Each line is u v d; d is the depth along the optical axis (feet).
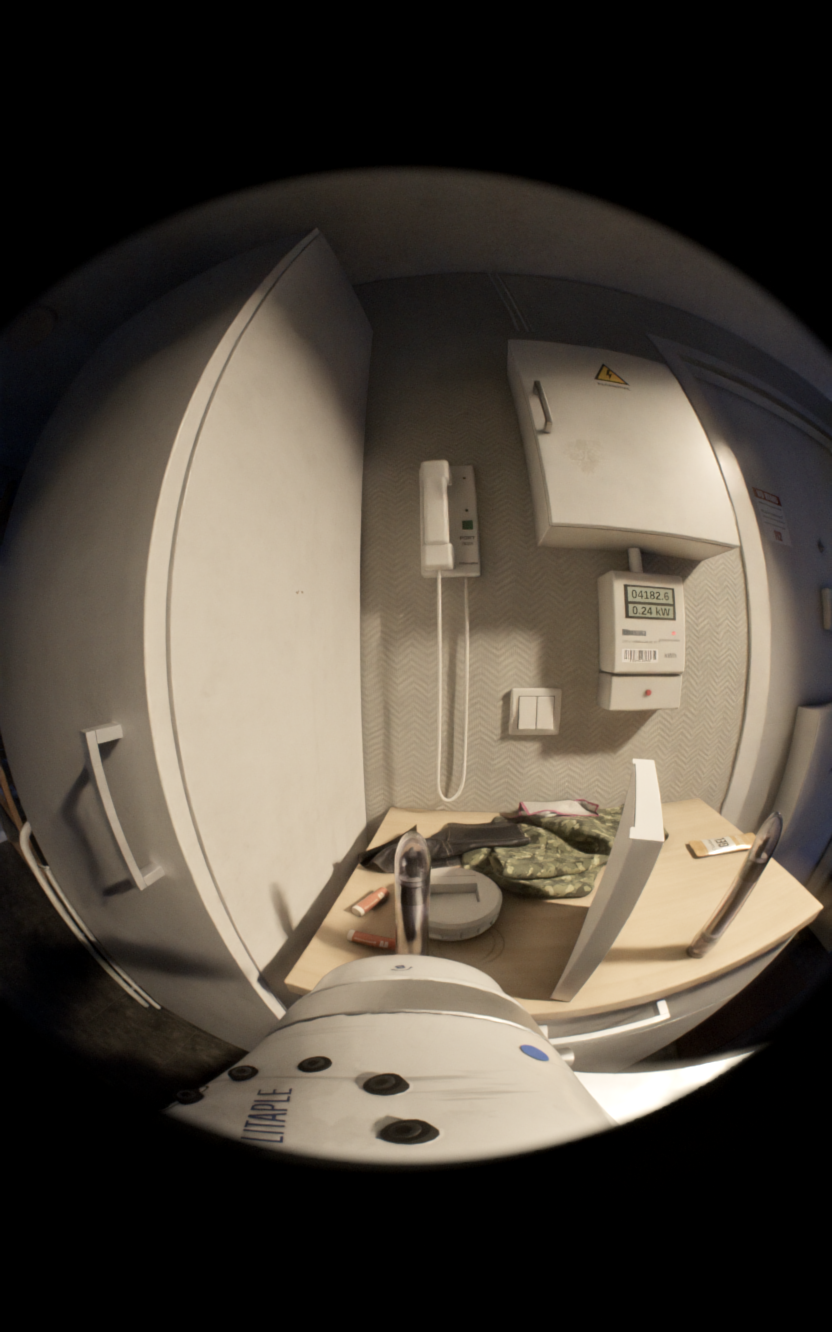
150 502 0.514
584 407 1.117
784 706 1.441
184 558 0.607
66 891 1.000
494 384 1.524
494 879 0.998
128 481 0.534
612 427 1.101
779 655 1.442
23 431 1.738
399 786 1.825
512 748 1.687
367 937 0.770
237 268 0.458
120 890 0.700
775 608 1.426
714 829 1.080
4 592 0.811
